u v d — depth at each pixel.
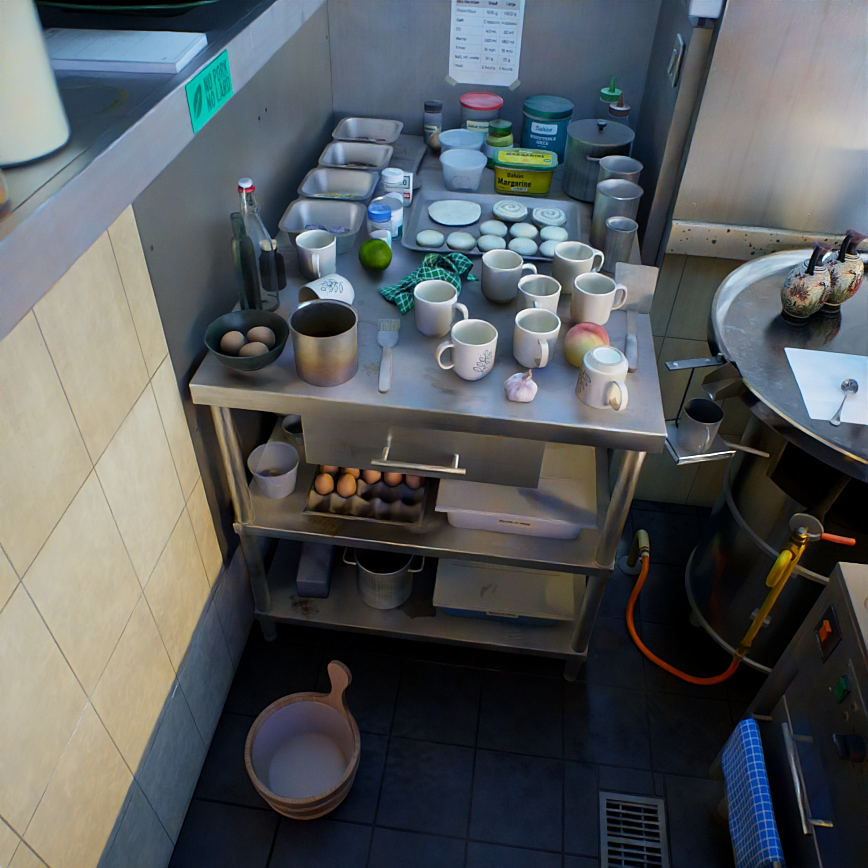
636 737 1.750
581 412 1.298
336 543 1.596
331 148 1.954
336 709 1.639
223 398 1.337
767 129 1.543
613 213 1.641
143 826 1.377
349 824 1.592
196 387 1.327
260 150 1.617
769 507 1.531
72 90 0.503
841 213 1.639
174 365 1.306
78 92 0.501
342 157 1.990
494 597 1.768
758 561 1.608
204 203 1.357
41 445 0.941
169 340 1.275
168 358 1.280
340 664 1.559
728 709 1.808
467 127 2.035
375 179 1.811
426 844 1.566
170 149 0.512
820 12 1.390
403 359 1.395
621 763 1.704
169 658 1.423
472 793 1.648
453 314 1.424
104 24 0.621
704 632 1.964
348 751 1.640
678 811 1.628
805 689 1.160
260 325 1.404
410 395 1.319
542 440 1.306
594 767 1.696
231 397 1.333
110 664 1.186
